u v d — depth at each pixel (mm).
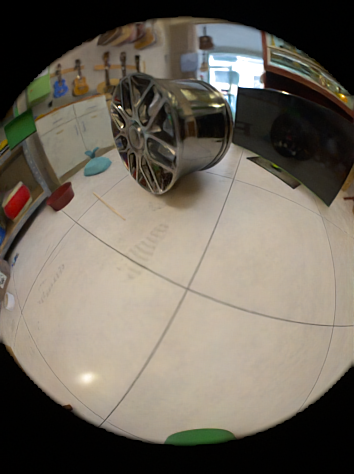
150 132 316
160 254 394
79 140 751
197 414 89
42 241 427
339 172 313
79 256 386
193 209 508
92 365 165
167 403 119
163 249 405
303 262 344
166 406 111
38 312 215
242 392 128
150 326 267
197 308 296
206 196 557
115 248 408
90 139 852
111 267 366
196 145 351
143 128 330
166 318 281
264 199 549
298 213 495
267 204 527
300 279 309
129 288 328
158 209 514
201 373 186
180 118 267
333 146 274
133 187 625
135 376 172
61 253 390
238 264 365
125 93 259
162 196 564
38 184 712
